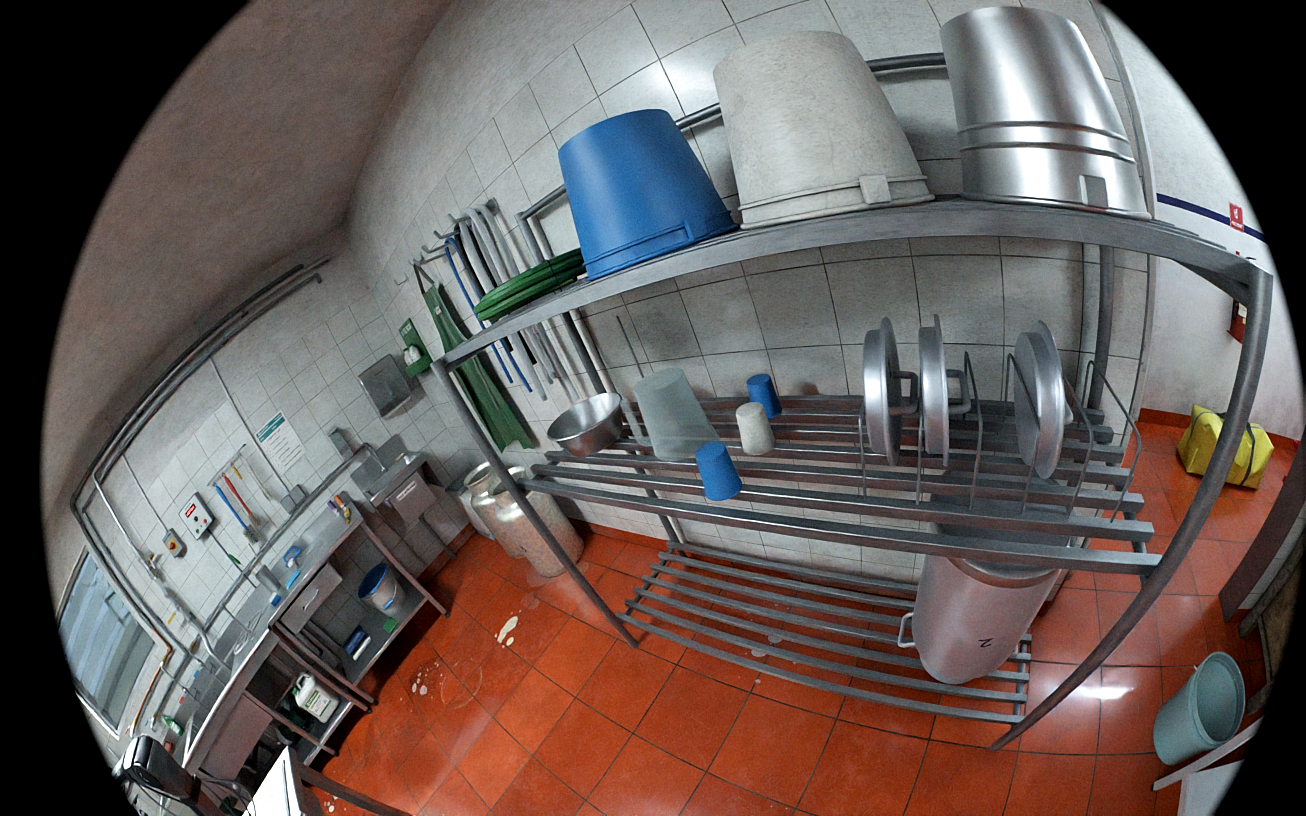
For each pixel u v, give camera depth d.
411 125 0.885
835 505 0.620
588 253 0.560
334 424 1.886
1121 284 0.332
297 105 0.423
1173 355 0.774
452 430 2.572
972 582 0.536
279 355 1.491
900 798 0.741
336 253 1.659
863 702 1.049
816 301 0.807
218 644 1.074
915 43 0.289
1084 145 0.119
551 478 2.134
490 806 1.075
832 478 0.672
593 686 1.470
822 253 0.721
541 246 1.085
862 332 0.794
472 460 2.720
